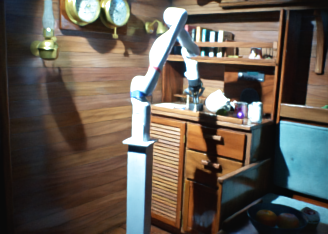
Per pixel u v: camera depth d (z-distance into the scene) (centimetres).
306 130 199.9
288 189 220.6
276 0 207.1
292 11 207.7
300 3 203.9
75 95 211.1
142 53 248.6
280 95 213.7
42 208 205.3
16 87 182.3
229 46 229.6
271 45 211.3
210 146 212.1
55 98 201.0
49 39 178.1
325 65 214.7
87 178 227.8
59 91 202.3
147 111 178.1
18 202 192.9
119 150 245.9
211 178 214.4
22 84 184.5
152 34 253.3
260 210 104.4
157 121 237.4
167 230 253.4
